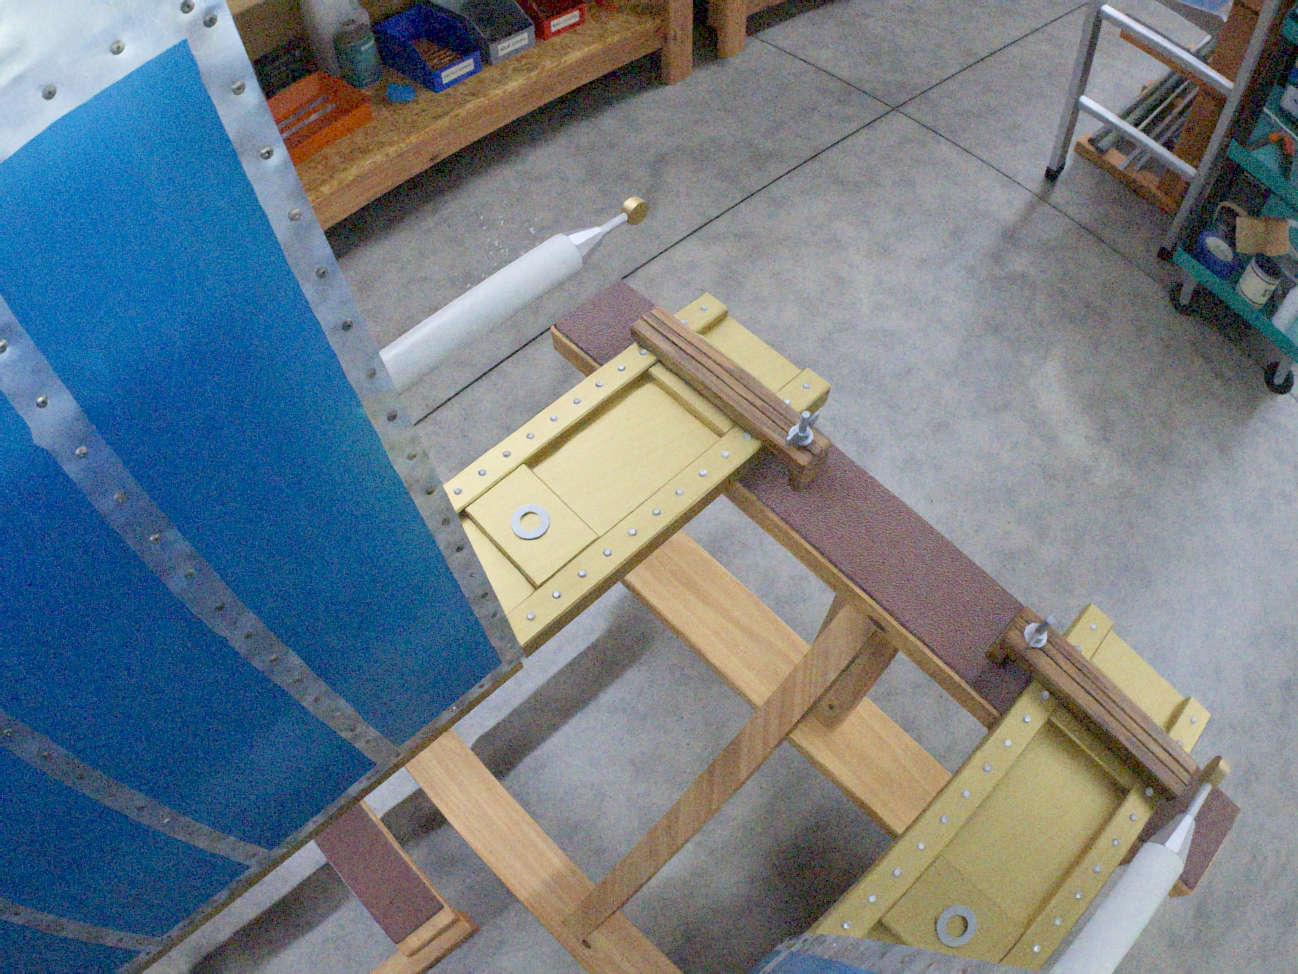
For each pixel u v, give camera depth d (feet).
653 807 4.180
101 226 0.865
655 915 3.886
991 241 6.209
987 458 5.184
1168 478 5.067
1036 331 5.727
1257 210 5.584
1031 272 6.037
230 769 1.581
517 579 2.377
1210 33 5.496
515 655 2.220
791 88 7.289
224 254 1.014
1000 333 5.715
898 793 3.618
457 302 1.665
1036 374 5.524
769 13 8.099
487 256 6.190
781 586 4.792
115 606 1.160
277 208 1.035
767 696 3.890
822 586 4.783
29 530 0.981
